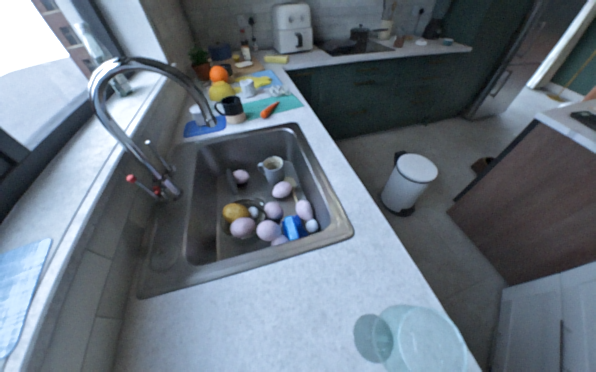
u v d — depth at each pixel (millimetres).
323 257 399
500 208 1045
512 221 993
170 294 357
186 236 443
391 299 340
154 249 419
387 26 1638
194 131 748
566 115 766
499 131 2150
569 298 662
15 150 328
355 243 417
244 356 292
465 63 1720
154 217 477
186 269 388
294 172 804
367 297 344
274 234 525
